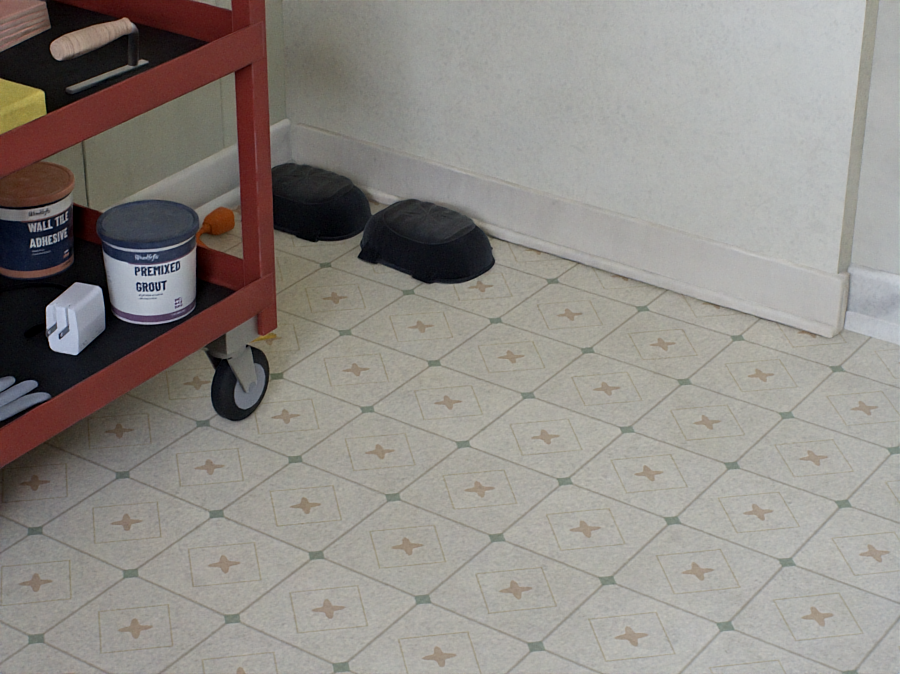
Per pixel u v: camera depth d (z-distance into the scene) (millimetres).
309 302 2976
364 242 3118
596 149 3022
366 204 3194
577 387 2763
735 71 2834
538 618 2306
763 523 2477
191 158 3179
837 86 2752
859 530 2465
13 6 2478
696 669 2226
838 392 2755
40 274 2653
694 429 2669
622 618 2307
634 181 3005
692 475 2571
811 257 2881
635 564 2400
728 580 2373
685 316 2944
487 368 2808
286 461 2594
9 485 2542
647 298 2993
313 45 3260
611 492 2535
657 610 2321
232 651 2250
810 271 2876
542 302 2980
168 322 2553
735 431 2665
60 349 2481
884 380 2785
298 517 2483
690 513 2495
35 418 2284
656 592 2351
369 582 2365
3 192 2614
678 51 2874
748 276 2938
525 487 2544
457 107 3141
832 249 2856
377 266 3079
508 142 3111
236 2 2407
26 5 2482
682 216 2980
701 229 2970
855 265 2892
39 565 2391
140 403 2719
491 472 2574
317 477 2562
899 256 2852
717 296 2967
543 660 2239
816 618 2309
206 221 3149
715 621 2303
